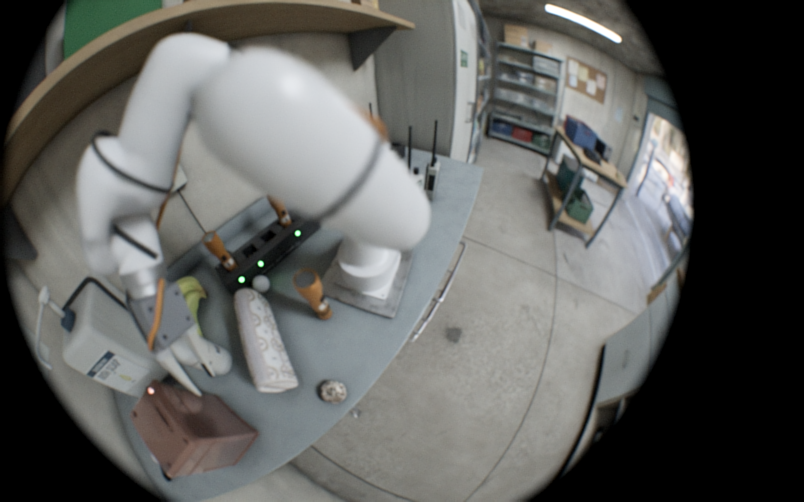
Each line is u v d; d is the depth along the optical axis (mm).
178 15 130
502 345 804
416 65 758
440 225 554
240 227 643
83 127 153
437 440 464
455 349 895
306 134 96
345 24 510
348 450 503
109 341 124
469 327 980
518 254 1288
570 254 1072
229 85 72
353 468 396
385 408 701
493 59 2521
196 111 79
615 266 660
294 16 343
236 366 298
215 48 116
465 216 565
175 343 196
